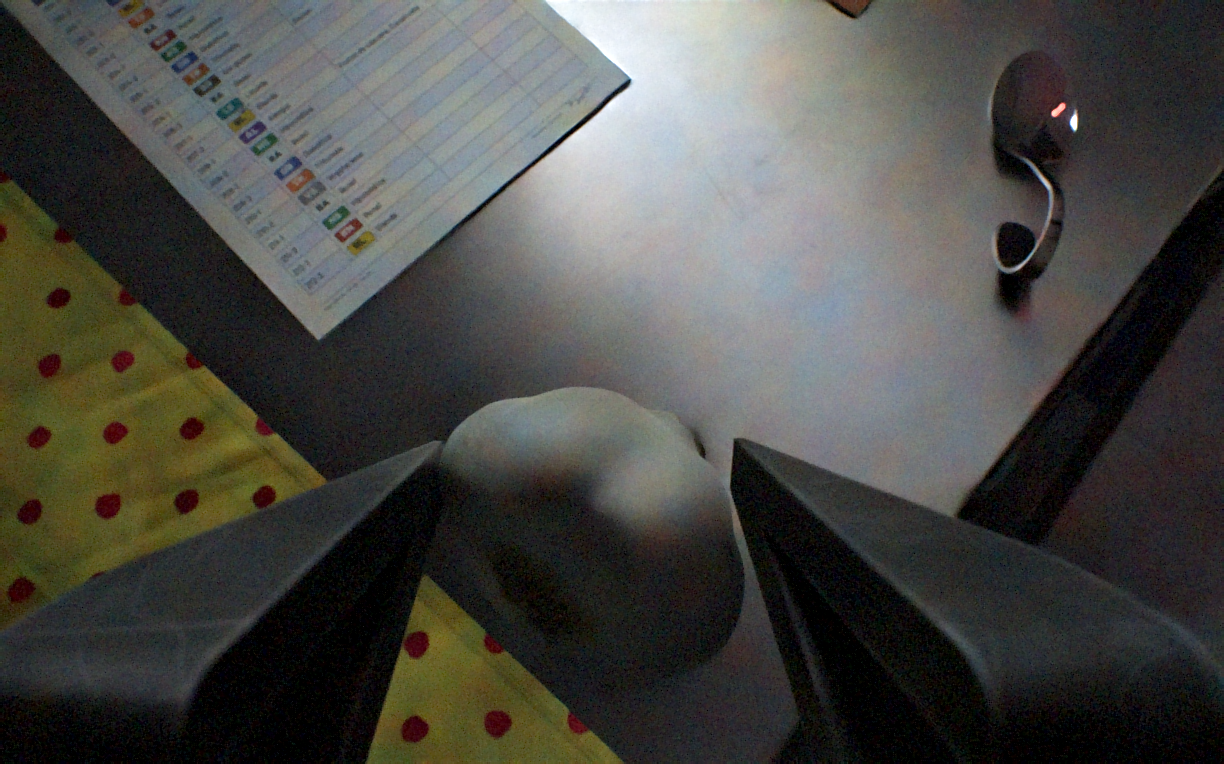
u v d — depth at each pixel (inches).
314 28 18.82
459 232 17.73
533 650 15.53
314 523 4.04
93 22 18.69
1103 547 22.41
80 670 2.73
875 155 18.53
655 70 18.94
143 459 16.21
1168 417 23.44
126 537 15.82
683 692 15.42
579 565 4.67
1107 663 2.80
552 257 17.65
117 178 17.82
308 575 3.54
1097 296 17.79
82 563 15.66
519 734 15.11
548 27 19.02
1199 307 24.36
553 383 16.91
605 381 16.96
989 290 17.75
